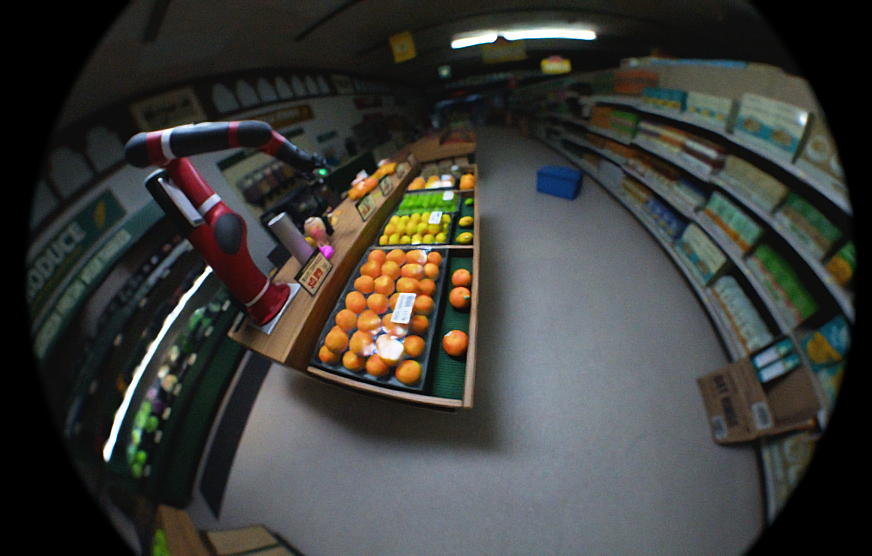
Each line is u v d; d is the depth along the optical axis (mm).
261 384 1386
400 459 867
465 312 648
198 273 1376
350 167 4151
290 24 1144
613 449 599
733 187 470
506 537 455
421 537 518
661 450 461
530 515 512
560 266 1559
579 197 2235
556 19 2264
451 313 653
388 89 6840
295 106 2872
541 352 1131
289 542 414
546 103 3601
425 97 12413
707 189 813
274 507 592
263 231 2695
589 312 1202
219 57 873
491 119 11905
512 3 1806
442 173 1437
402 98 8321
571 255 1607
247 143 355
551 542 371
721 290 627
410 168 1423
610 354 960
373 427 1031
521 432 843
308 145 3420
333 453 921
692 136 730
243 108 1831
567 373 987
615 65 5719
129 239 559
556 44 4152
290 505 626
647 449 507
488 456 797
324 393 1255
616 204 1957
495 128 7889
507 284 1583
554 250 1704
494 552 404
